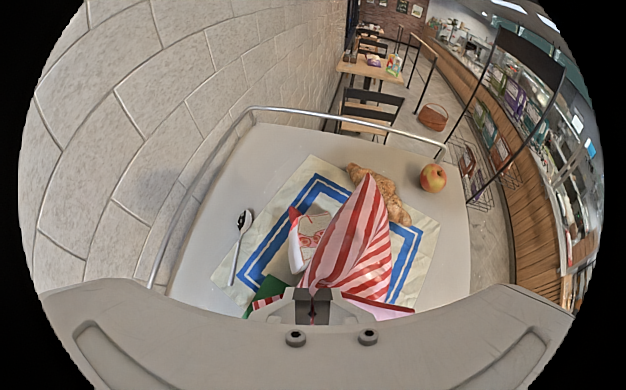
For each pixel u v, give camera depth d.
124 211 0.171
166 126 0.226
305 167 0.380
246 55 0.365
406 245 0.290
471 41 3.064
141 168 0.195
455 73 2.612
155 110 0.193
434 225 0.308
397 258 0.280
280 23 0.444
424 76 3.154
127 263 0.172
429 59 3.989
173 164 0.264
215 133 0.362
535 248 0.711
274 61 0.512
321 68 1.179
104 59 0.069
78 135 0.074
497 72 0.476
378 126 0.360
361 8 4.193
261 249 0.292
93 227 0.112
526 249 0.843
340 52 1.937
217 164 0.398
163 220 0.258
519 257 0.917
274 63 0.517
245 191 0.352
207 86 0.288
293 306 0.079
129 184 0.176
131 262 0.181
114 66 0.091
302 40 0.672
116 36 0.066
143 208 0.209
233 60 0.331
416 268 0.268
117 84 0.110
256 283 0.262
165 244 0.227
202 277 0.261
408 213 0.323
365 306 0.099
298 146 0.413
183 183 0.299
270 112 0.608
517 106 0.410
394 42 4.904
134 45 0.103
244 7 0.265
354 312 0.066
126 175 0.169
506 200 1.353
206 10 0.183
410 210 0.327
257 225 0.315
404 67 3.318
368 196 0.204
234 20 0.264
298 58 0.702
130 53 0.105
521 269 0.828
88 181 0.102
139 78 0.141
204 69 0.261
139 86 0.147
